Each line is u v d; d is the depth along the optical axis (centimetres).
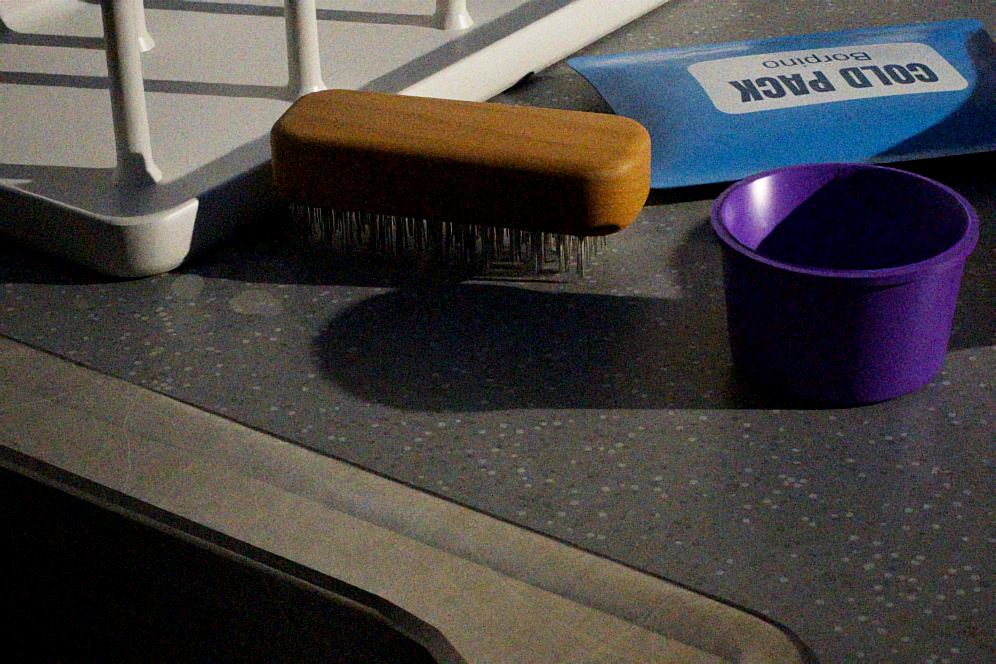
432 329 54.1
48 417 50.3
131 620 48.4
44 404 50.8
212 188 57.1
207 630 47.1
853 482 47.8
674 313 54.6
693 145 60.5
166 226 55.9
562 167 54.2
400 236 58.6
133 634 48.6
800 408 50.5
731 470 48.3
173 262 56.6
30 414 50.4
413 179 55.3
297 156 55.9
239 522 46.4
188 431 49.4
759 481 47.9
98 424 50.0
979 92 62.7
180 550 46.7
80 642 49.7
